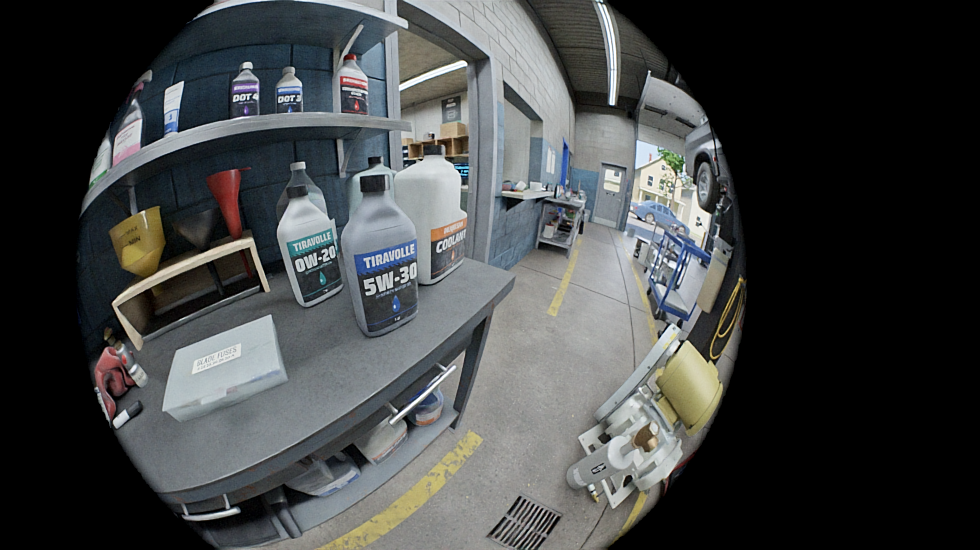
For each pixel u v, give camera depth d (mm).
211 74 241
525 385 1040
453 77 2282
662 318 1226
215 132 227
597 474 357
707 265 1987
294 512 350
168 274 254
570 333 1362
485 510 482
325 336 312
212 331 302
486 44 896
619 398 554
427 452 765
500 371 1160
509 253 2228
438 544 365
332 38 381
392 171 597
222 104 323
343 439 276
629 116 2835
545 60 1707
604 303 1636
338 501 426
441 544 364
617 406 550
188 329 296
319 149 600
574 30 1303
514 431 803
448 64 1837
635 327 1245
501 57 1051
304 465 238
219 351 219
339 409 202
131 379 120
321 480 377
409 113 3721
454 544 358
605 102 3276
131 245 177
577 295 1817
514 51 1141
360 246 238
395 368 257
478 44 838
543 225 3242
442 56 1697
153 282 227
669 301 1100
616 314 1456
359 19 307
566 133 3355
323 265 379
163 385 162
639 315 1366
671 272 1309
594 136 4135
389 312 301
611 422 563
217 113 326
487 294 405
